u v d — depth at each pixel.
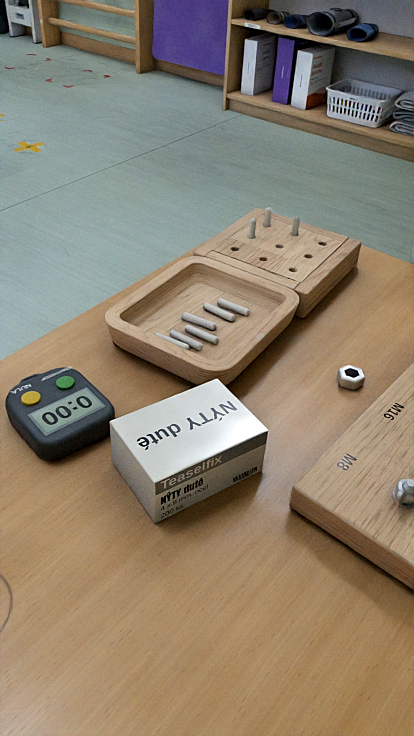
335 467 0.398
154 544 0.377
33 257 2.079
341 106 2.993
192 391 0.426
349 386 0.493
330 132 3.067
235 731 0.298
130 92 3.541
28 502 0.397
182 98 3.495
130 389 0.485
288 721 0.303
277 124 3.220
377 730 0.301
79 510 0.394
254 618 0.343
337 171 2.765
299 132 3.140
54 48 4.237
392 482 0.390
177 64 3.814
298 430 0.457
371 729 0.302
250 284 0.561
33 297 1.894
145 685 0.313
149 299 0.541
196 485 0.389
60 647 0.326
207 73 3.712
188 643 0.331
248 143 2.990
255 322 0.536
